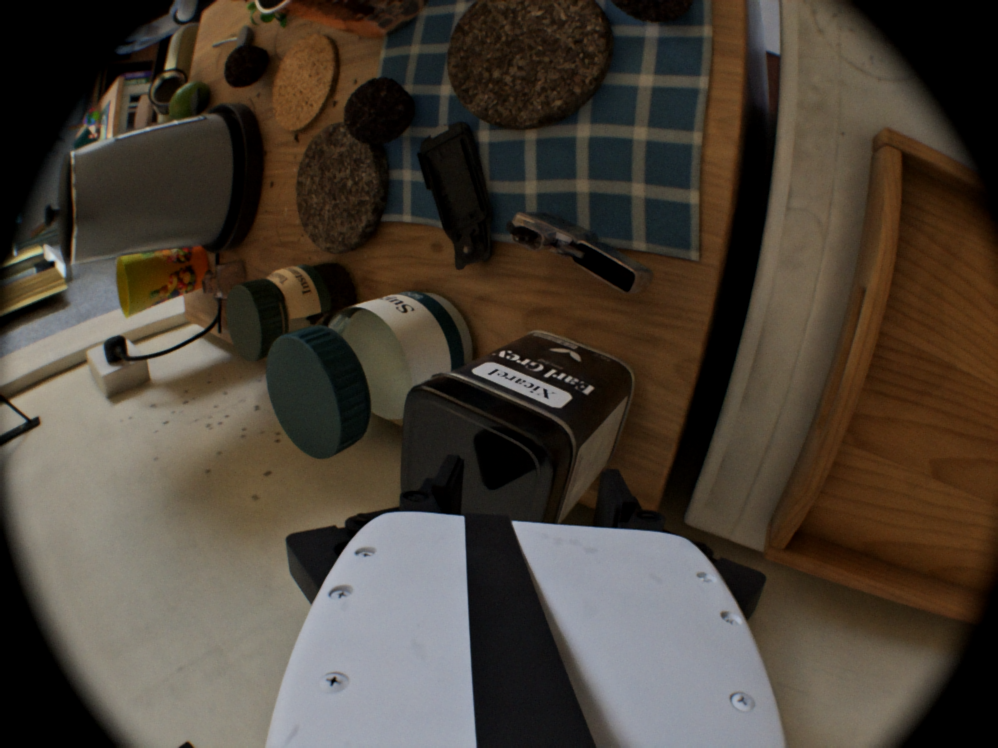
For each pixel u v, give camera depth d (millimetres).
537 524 133
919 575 213
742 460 280
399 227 333
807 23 159
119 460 321
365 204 322
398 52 276
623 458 303
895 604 255
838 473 238
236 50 308
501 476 207
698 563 112
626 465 304
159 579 228
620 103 224
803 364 241
